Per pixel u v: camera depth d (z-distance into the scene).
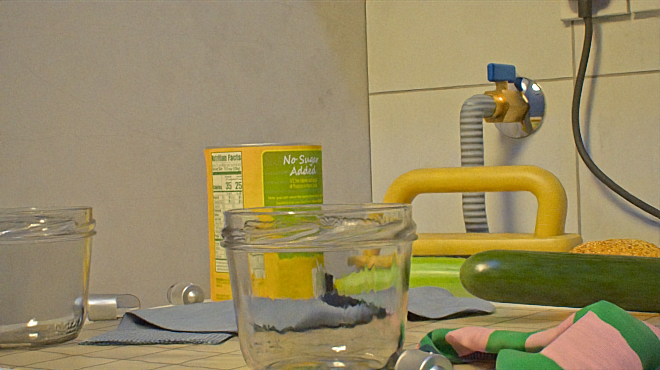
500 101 0.909
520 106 0.923
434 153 0.999
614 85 0.900
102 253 0.793
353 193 1.020
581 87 0.891
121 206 0.807
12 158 0.737
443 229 0.996
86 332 0.647
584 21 0.889
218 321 0.630
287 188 0.736
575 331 0.403
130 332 0.617
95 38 0.793
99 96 0.794
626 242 0.708
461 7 0.980
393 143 1.025
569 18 0.912
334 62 1.003
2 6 0.734
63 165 0.768
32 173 0.749
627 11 0.884
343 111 1.011
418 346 0.504
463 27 0.979
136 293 0.816
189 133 0.862
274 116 0.939
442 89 0.993
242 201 0.734
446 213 0.994
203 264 0.870
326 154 0.991
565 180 0.926
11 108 0.737
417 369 0.425
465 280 0.612
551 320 0.631
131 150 0.816
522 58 0.947
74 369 0.525
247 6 0.916
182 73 0.858
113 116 0.804
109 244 0.798
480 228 0.881
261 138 0.925
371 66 1.037
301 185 0.742
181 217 0.853
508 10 0.953
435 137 0.998
